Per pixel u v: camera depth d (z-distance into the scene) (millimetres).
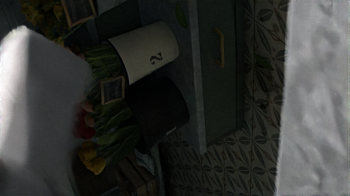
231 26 1887
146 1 1984
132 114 2087
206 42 1866
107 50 1895
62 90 103
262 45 1880
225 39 1909
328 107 352
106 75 1959
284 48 1770
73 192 2600
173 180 3516
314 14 323
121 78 1785
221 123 2180
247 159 2398
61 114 98
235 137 2407
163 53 1891
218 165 2727
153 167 2865
